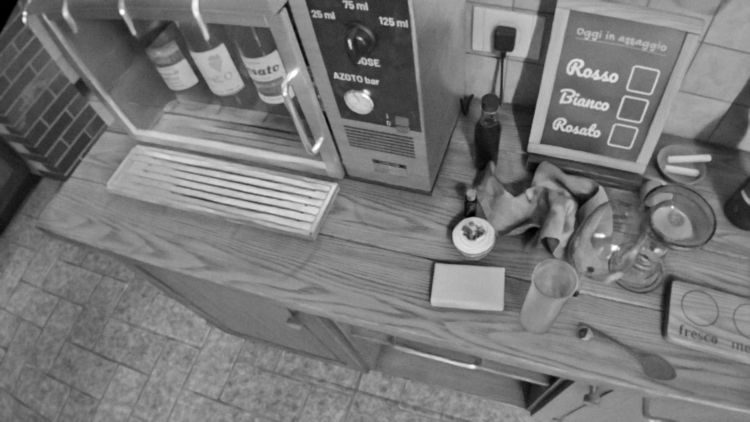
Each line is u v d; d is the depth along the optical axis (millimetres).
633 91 651
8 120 1507
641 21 574
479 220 672
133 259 707
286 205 727
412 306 650
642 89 645
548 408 1083
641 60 615
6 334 1552
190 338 1553
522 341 621
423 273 677
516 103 855
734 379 586
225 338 1553
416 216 730
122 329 1570
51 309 1611
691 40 573
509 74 798
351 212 736
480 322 636
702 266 675
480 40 739
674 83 622
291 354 1522
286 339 1215
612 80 648
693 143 802
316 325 931
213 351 1529
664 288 658
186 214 741
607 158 740
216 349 1533
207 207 729
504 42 704
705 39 631
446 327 633
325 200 730
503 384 1340
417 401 1438
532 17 676
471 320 638
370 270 681
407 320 640
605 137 718
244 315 1076
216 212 722
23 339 1543
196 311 1215
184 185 754
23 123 1586
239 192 742
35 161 1817
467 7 699
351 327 1053
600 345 616
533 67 771
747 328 602
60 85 1723
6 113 1486
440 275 649
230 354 1523
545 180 718
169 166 777
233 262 692
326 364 1504
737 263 676
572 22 604
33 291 1652
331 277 676
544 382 986
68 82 1762
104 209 752
